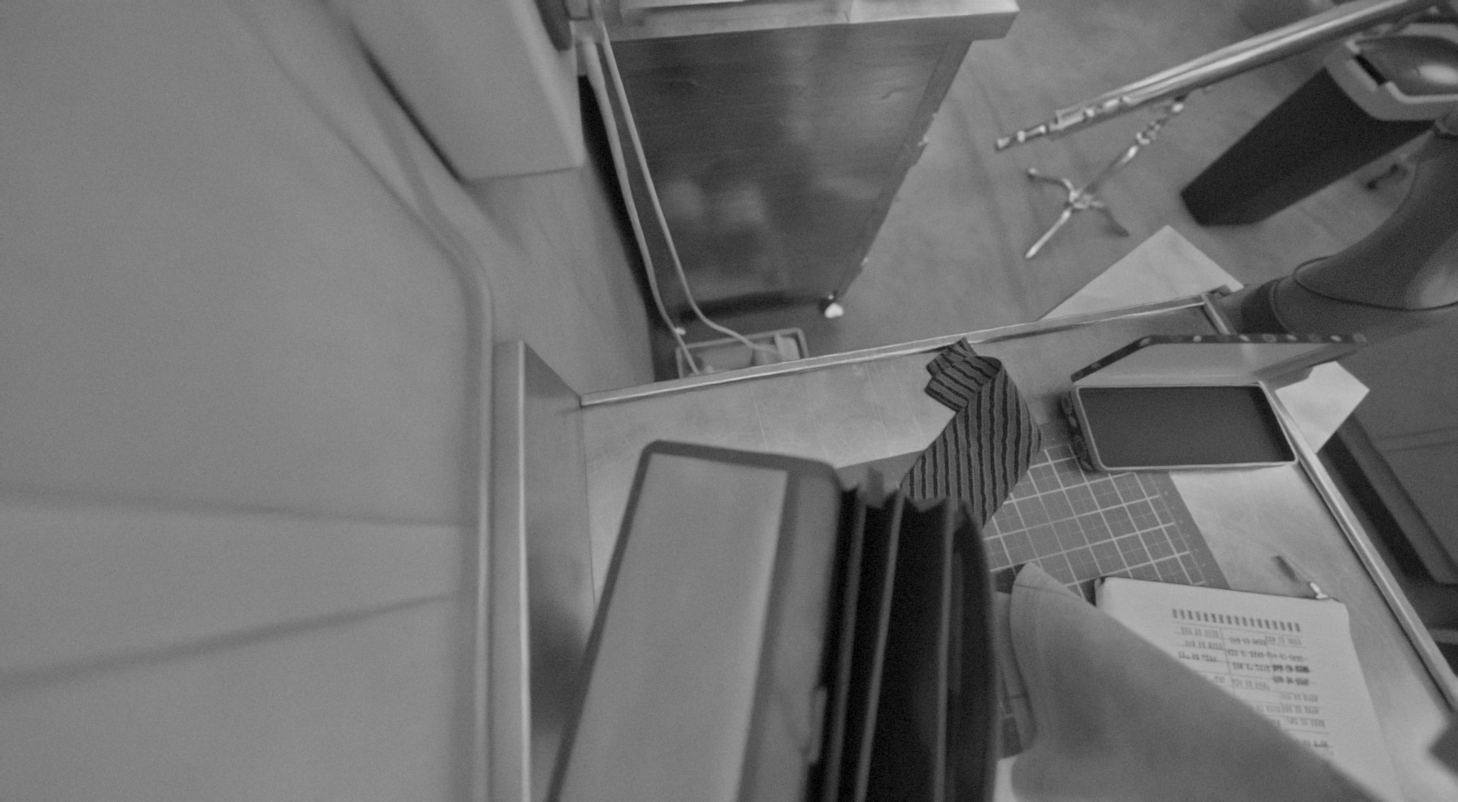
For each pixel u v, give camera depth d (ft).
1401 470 3.844
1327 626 1.089
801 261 3.801
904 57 2.234
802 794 0.623
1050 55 6.625
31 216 0.283
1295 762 0.532
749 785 0.566
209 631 0.338
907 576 0.816
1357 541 1.186
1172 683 0.685
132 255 0.334
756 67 2.144
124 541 0.298
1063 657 0.845
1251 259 5.319
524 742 0.667
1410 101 3.729
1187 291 2.200
